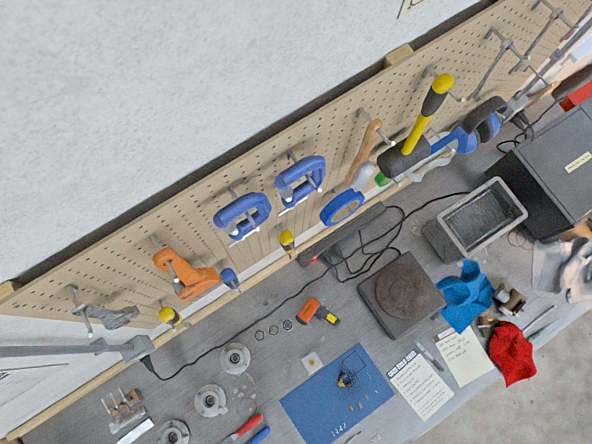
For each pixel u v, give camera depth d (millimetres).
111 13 339
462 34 730
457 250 1644
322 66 605
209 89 498
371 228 1842
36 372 1078
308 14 485
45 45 329
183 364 1711
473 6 729
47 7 305
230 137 627
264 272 1714
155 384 1693
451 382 1718
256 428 1667
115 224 652
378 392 1701
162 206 628
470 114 1203
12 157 409
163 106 476
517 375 1746
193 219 741
